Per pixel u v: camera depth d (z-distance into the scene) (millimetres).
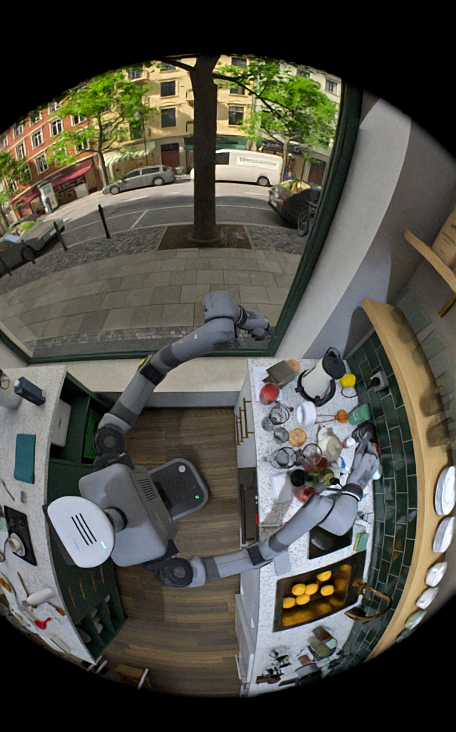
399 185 183
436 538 156
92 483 407
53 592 306
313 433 814
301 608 452
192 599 954
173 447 1639
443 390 372
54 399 847
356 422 788
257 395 895
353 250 497
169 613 837
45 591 268
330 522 300
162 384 1399
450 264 200
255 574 653
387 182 211
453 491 200
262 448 786
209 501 1436
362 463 366
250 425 1016
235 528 1326
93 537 193
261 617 389
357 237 454
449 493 206
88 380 1394
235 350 1492
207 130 1343
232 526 1334
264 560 425
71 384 1074
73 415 1168
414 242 265
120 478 425
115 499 395
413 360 442
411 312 507
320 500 341
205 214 2873
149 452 1608
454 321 298
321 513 321
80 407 1199
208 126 1269
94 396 1308
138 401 586
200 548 1232
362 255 460
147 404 1683
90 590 579
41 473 659
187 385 1400
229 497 1454
